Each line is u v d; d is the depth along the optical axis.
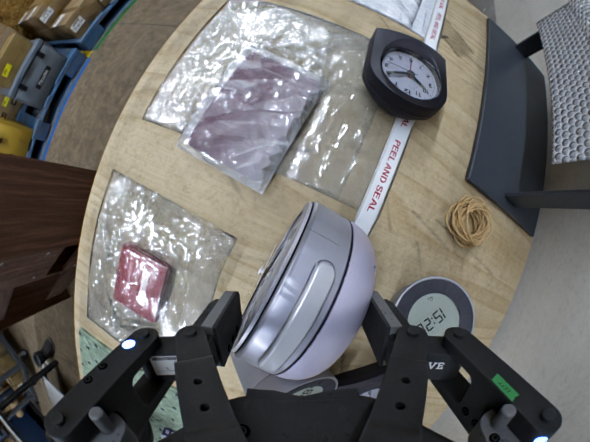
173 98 0.185
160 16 0.811
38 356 0.658
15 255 0.246
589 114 0.086
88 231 0.182
